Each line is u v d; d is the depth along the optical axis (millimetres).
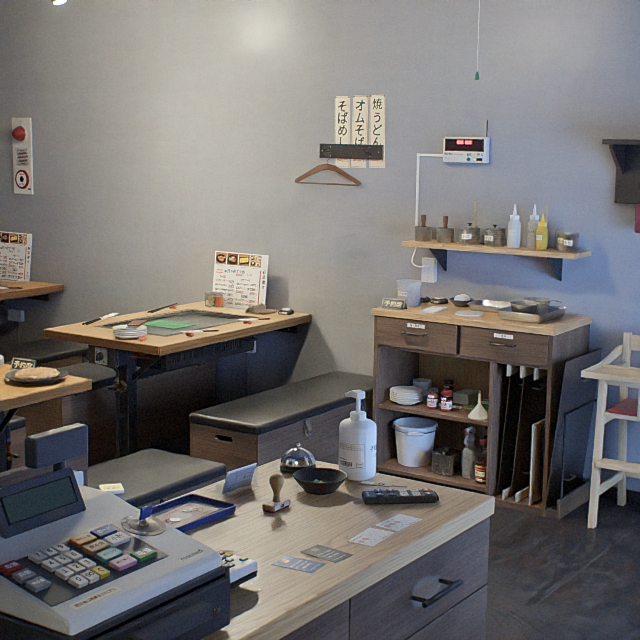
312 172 6145
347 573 2122
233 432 5137
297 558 2190
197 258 6719
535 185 5512
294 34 6160
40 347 6727
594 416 5491
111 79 6915
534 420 5459
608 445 5471
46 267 7420
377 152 5948
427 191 5835
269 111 6310
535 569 4610
